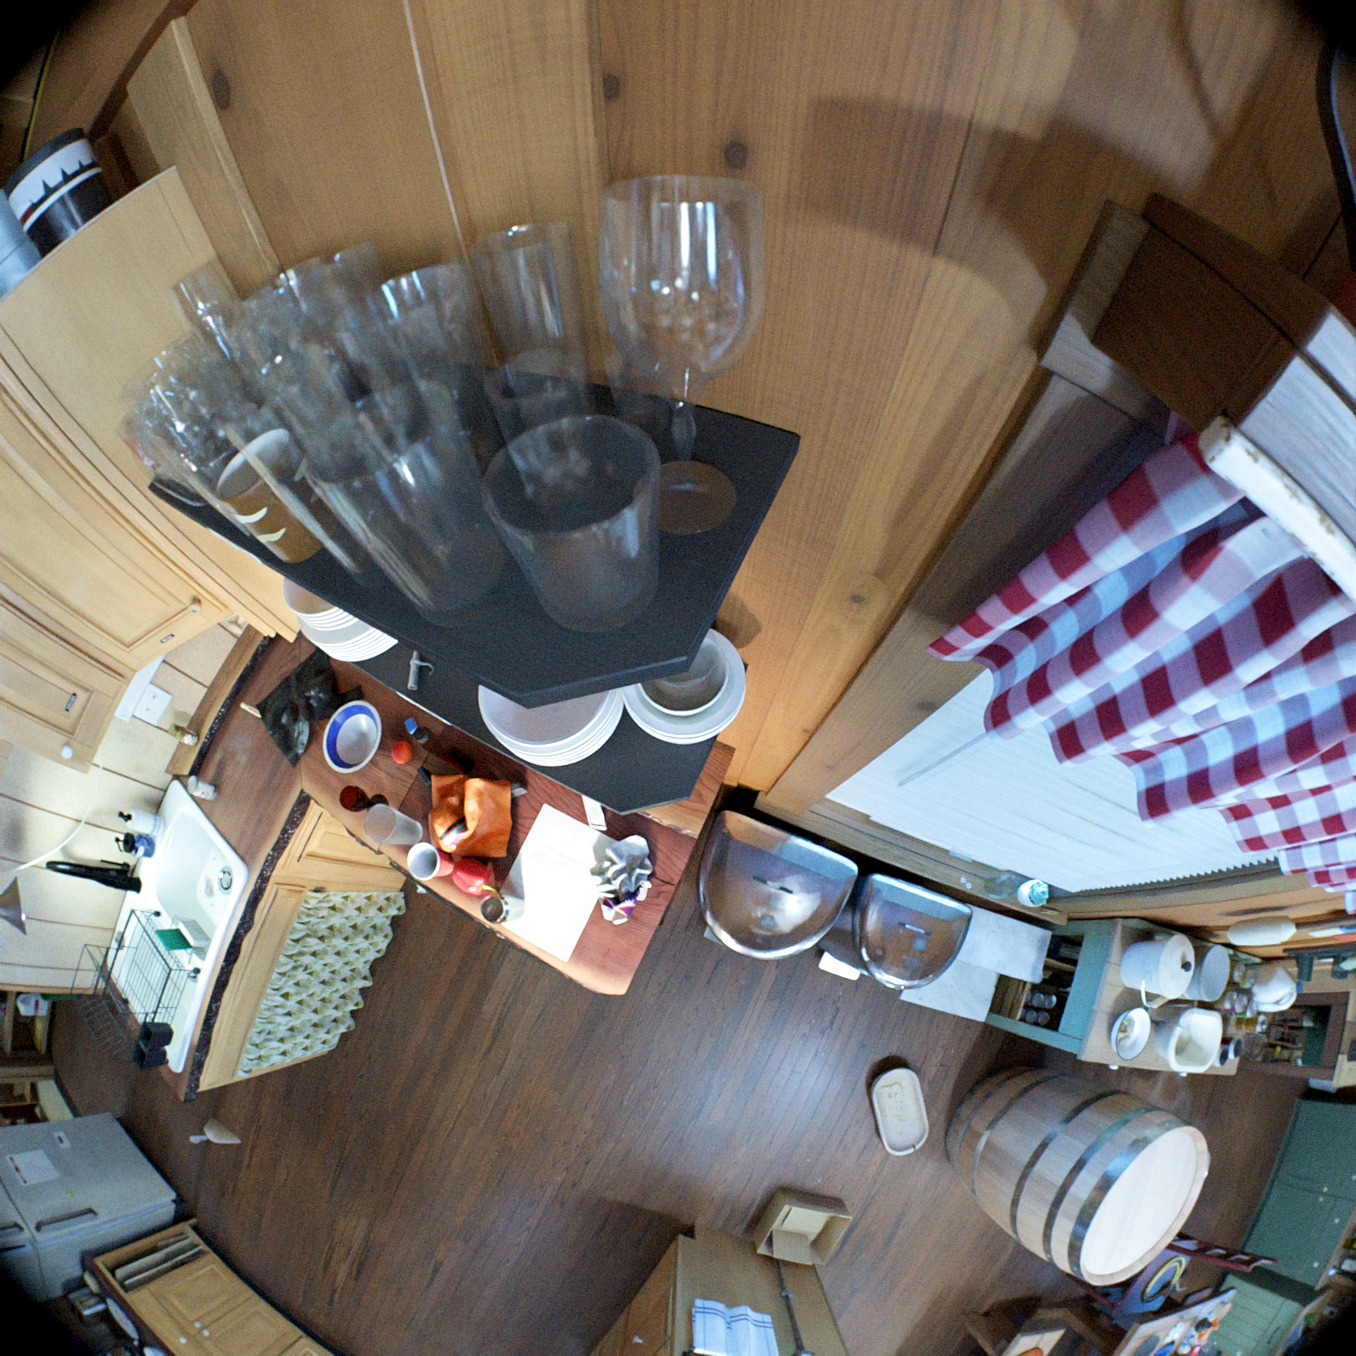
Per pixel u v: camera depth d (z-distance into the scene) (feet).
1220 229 0.206
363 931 4.930
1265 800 0.994
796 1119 4.778
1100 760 1.849
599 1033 5.298
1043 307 0.636
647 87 0.495
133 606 1.910
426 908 5.884
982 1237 3.564
